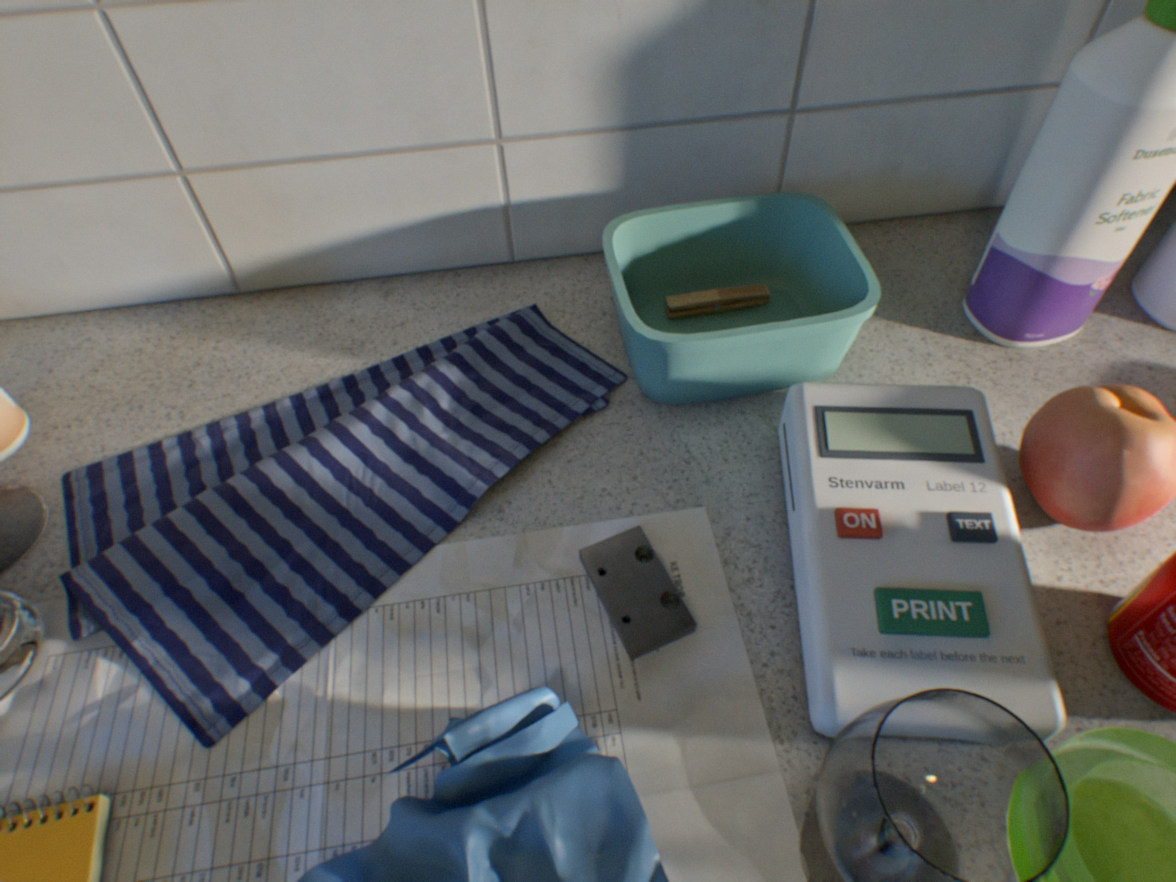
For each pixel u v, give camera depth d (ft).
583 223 1.885
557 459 1.570
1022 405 1.643
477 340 1.727
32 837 1.117
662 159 1.784
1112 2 1.665
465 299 1.864
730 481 1.532
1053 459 1.340
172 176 1.628
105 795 1.188
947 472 1.350
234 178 1.653
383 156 1.669
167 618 1.347
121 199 1.649
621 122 1.697
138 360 1.752
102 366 1.742
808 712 1.254
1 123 1.492
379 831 1.153
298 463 1.526
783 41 1.615
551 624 1.351
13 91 1.452
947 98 1.780
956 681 1.162
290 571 1.411
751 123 1.749
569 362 1.718
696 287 1.836
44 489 1.538
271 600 1.380
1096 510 1.317
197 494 1.522
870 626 1.209
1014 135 1.888
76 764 1.216
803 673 1.294
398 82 1.553
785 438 1.478
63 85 1.457
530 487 1.529
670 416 1.635
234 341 1.785
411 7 1.450
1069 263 1.548
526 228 1.869
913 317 1.809
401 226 1.809
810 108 1.744
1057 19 1.675
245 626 1.351
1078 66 1.363
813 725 1.209
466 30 1.497
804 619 1.274
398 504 1.496
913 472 1.351
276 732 1.243
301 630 1.345
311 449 1.543
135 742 1.236
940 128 1.839
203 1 1.387
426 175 1.719
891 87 1.736
